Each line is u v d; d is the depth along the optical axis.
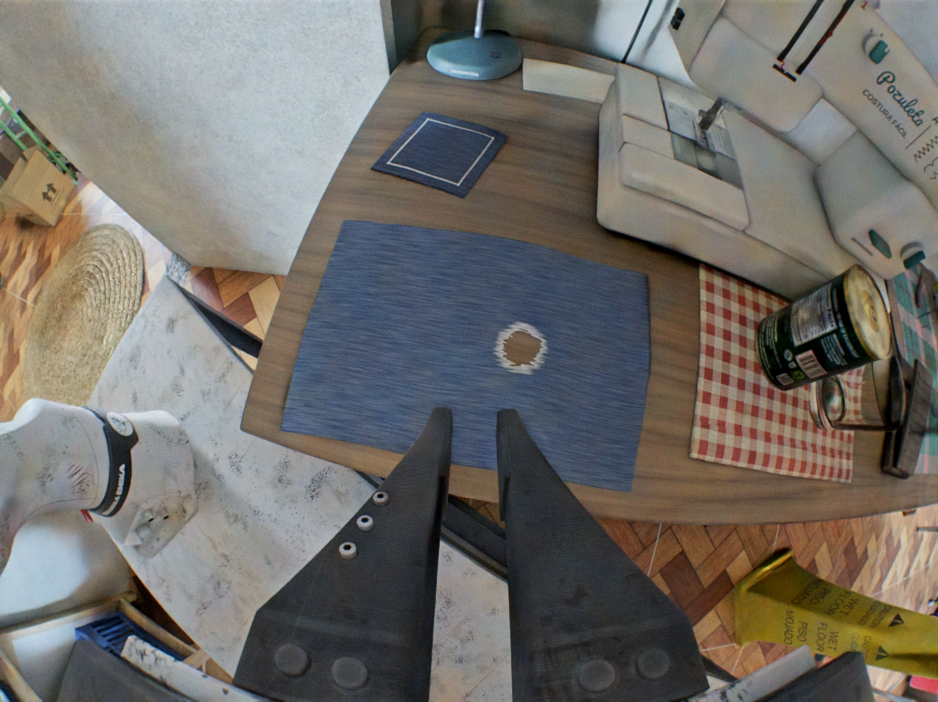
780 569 0.822
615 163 0.255
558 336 0.279
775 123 0.160
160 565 0.328
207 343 0.412
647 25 0.345
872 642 0.288
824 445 0.263
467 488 0.250
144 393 0.389
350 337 0.272
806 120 0.355
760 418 0.269
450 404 0.263
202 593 0.326
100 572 0.634
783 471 0.254
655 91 0.257
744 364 0.281
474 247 0.295
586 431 0.262
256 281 1.080
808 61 0.103
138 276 1.062
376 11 0.277
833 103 0.119
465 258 0.293
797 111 0.140
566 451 0.258
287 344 0.270
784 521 0.244
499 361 0.273
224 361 0.408
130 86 0.311
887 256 0.178
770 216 0.227
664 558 0.909
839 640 0.403
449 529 0.787
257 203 0.684
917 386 0.227
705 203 0.224
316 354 0.268
